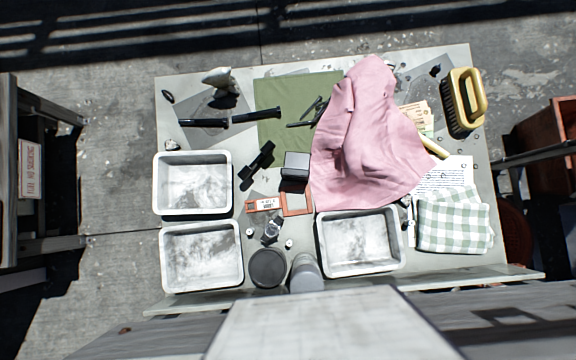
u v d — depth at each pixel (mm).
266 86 641
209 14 1594
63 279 1465
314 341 213
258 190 619
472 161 612
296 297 304
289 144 626
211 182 619
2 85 1131
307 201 607
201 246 605
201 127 636
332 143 573
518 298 377
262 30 1576
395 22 1561
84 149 1533
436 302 393
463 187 596
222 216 615
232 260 601
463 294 414
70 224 1493
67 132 1545
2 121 1116
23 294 1462
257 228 610
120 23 1602
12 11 1627
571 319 302
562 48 1522
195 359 295
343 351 196
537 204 1443
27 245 1163
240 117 619
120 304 1445
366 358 186
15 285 1282
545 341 193
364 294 293
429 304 388
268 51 1563
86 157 1528
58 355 1427
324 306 274
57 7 1622
